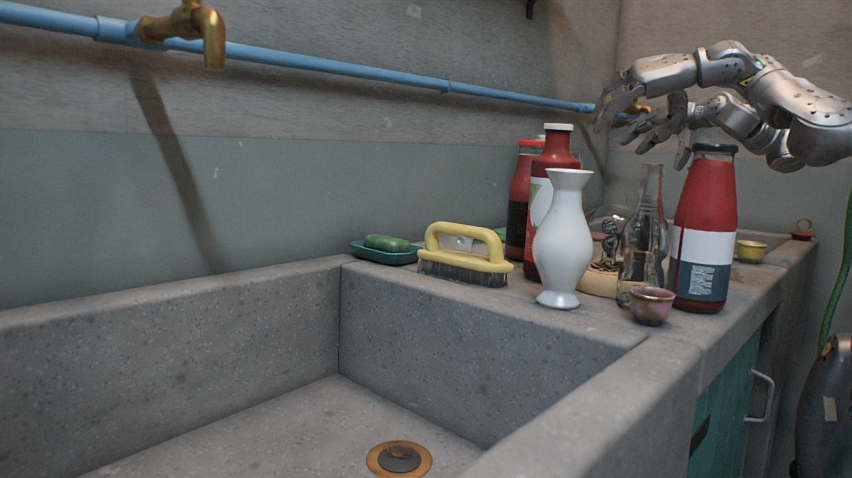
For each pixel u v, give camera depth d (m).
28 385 0.593
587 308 0.729
